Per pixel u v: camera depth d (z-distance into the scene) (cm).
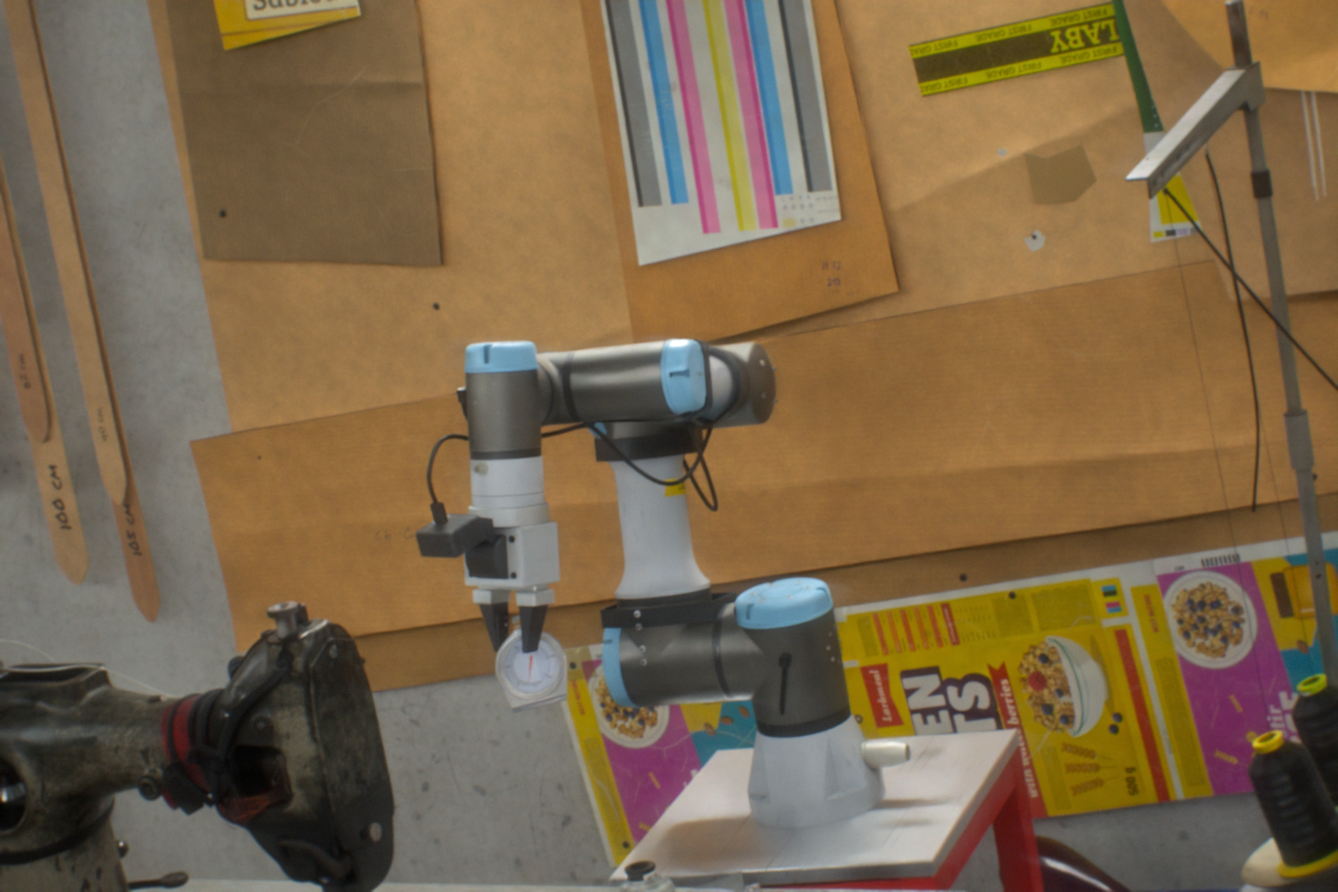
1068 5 393.6
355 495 451.9
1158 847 417.6
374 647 458.6
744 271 417.9
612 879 352.9
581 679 445.7
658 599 358.8
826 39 406.0
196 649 472.1
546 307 433.5
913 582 421.8
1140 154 394.5
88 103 456.2
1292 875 316.6
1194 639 407.5
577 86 423.7
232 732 330.2
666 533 359.9
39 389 463.2
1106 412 403.6
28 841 344.7
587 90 423.3
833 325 417.4
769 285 416.9
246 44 439.4
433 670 455.4
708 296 420.8
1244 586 403.0
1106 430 404.1
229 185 448.0
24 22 449.2
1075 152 397.8
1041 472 409.3
